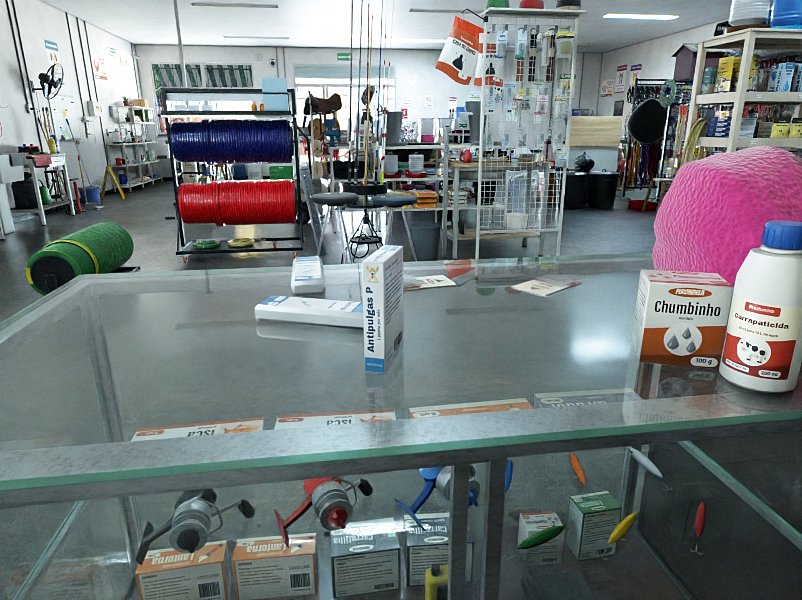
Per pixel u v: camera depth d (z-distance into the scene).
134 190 10.656
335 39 11.313
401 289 0.531
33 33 7.606
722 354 0.485
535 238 5.811
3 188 6.132
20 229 6.459
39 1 7.816
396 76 12.825
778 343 0.439
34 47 7.615
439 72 12.944
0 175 5.822
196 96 4.634
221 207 4.758
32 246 5.501
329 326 0.612
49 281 3.429
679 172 0.646
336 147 5.868
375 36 10.969
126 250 4.286
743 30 4.122
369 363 0.494
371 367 0.494
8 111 6.901
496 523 0.441
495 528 0.442
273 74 12.415
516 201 8.812
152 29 10.124
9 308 3.576
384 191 4.212
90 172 9.264
